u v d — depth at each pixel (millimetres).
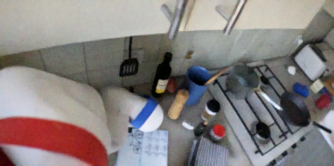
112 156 670
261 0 295
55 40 205
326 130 856
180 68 951
